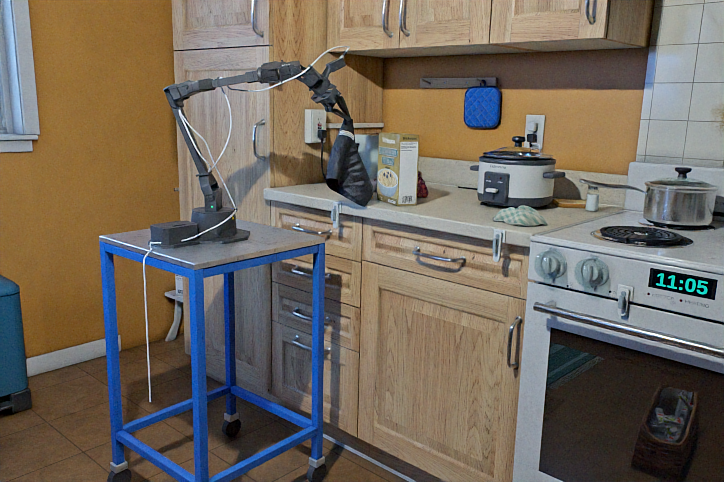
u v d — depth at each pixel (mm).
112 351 1942
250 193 2381
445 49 2158
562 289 1527
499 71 2287
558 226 1690
